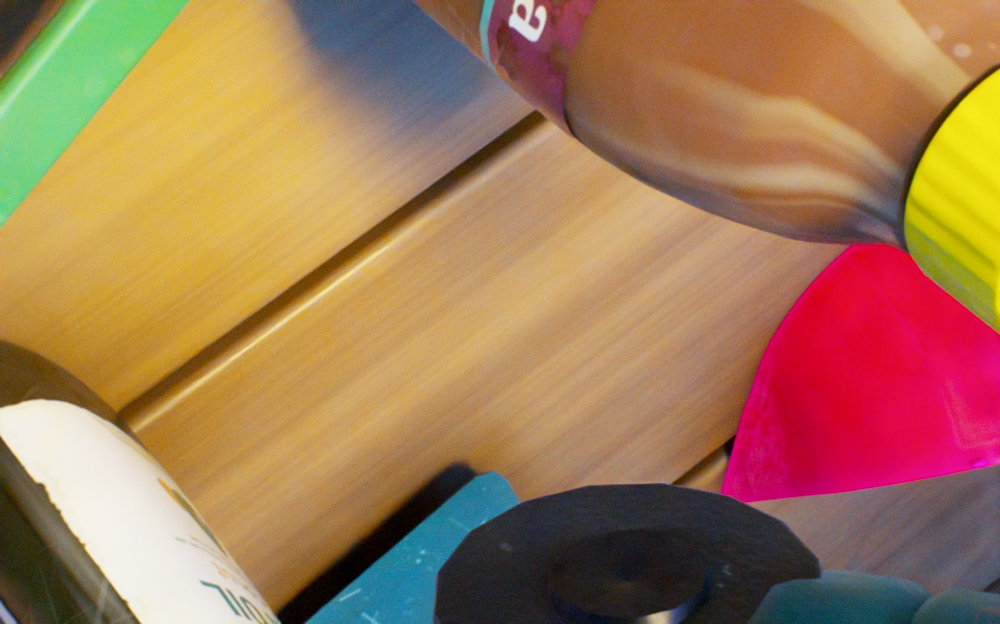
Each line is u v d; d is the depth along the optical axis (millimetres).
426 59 475
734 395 584
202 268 473
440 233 502
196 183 461
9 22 420
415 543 528
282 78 458
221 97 453
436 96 482
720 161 352
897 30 337
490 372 533
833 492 571
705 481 596
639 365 559
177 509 435
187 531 428
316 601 542
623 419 566
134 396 481
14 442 428
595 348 548
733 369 578
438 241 503
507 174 504
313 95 465
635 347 555
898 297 568
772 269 566
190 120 452
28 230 445
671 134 356
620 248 534
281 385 501
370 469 529
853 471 566
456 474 545
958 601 94
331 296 495
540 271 524
